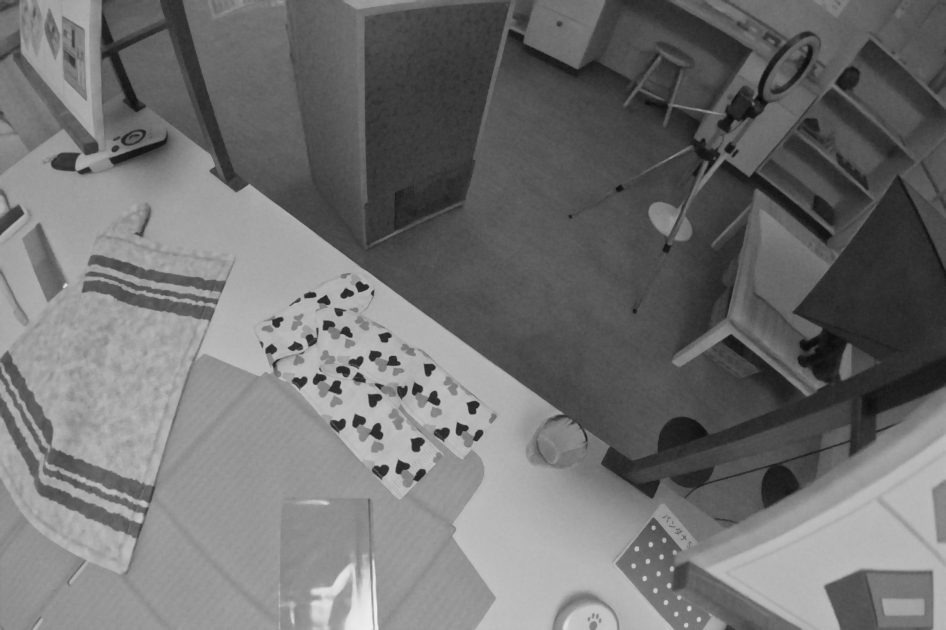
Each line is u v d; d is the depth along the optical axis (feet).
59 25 0.713
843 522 0.339
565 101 7.281
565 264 5.104
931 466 0.260
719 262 5.806
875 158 6.029
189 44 0.978
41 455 0.856
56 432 0.846
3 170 1.410
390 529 1.027
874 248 1.897
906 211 1.669
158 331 1.151
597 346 4.583
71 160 1.400
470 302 4.557
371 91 2.867
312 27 2.802
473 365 1.327
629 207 5.964
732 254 5.991
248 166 5.006
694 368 4.697
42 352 1.007
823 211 6.876
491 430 1.231
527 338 4.464
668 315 5.032
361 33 2.381
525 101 6.974
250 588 0.871
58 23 0.713
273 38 6.940
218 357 1.171
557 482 1.184
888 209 1.781
